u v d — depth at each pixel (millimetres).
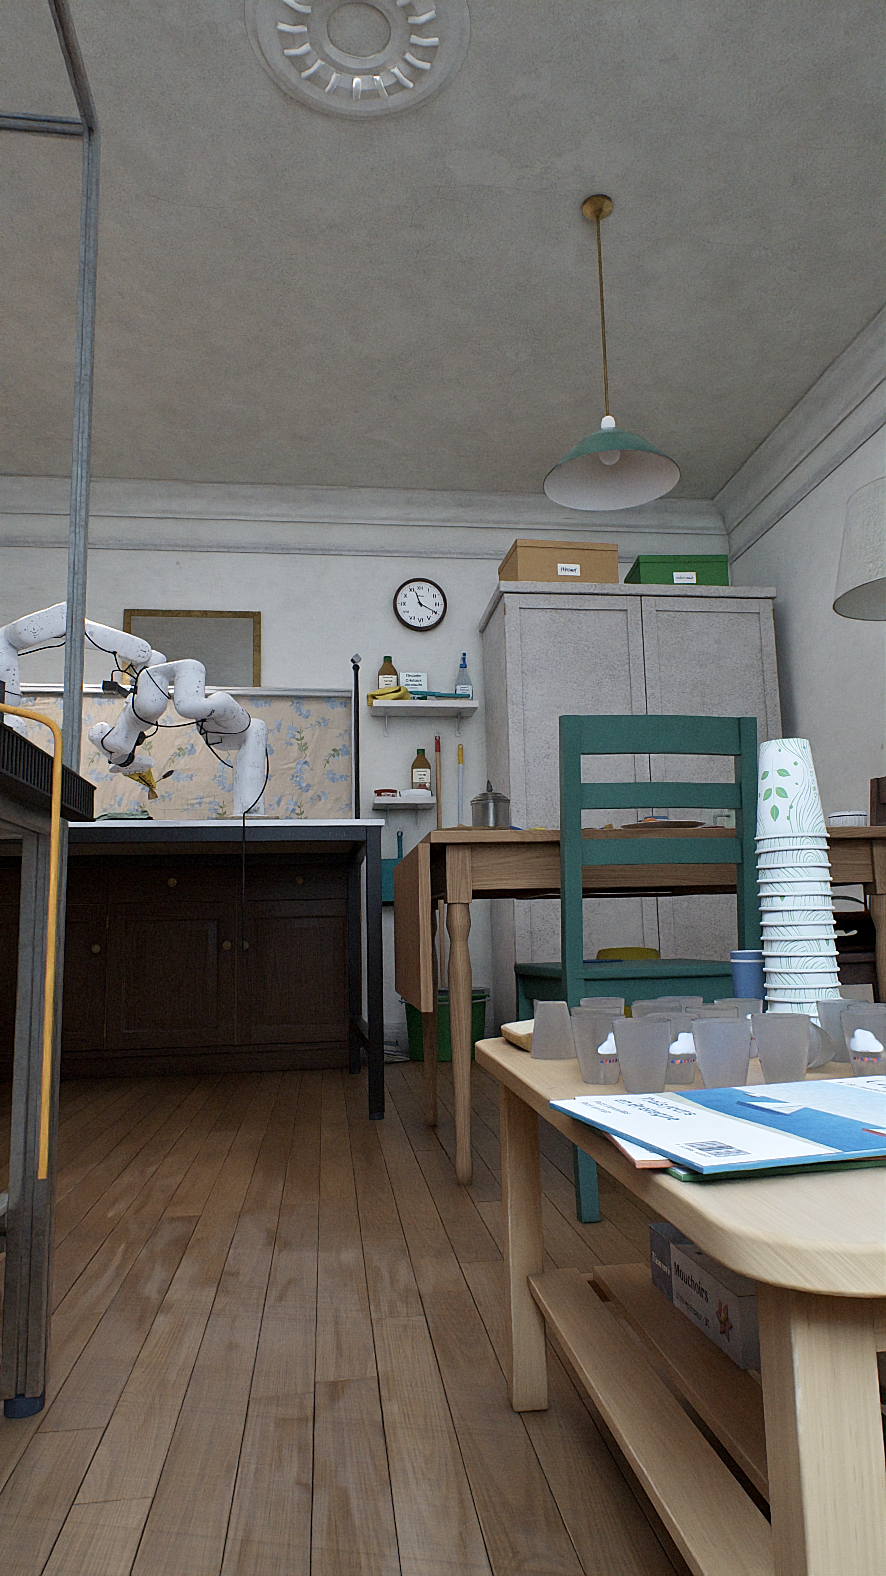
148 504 4639
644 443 2646
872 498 2174
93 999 3872
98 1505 946
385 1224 1837
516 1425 1079
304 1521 912
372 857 2980
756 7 2288
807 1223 441
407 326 3459
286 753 4025
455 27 2303
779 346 3633
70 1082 3783
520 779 4098
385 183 2797
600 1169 2215
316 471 4524
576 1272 1134
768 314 3441
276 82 2452
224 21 2290
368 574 4766
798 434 4187
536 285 3256
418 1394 1157
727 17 2311
